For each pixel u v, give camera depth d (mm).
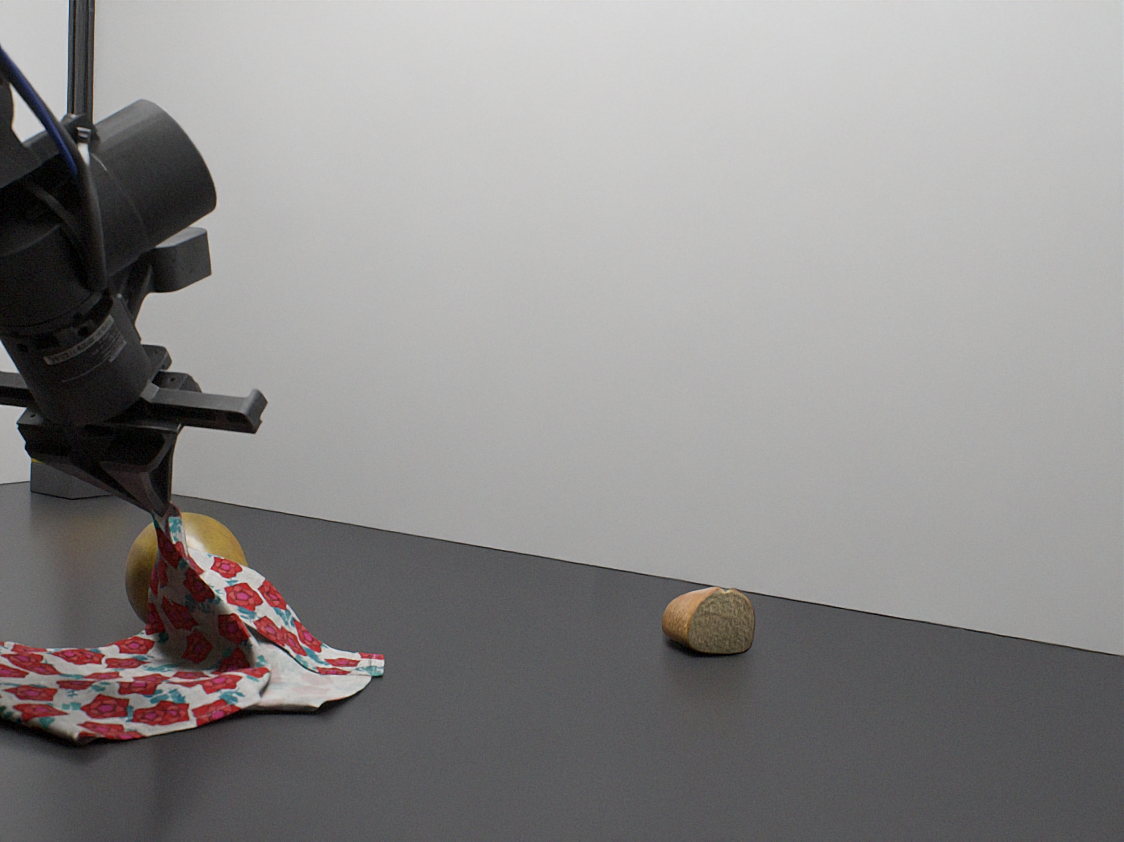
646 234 1039
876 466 943
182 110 1330
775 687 742
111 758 576
